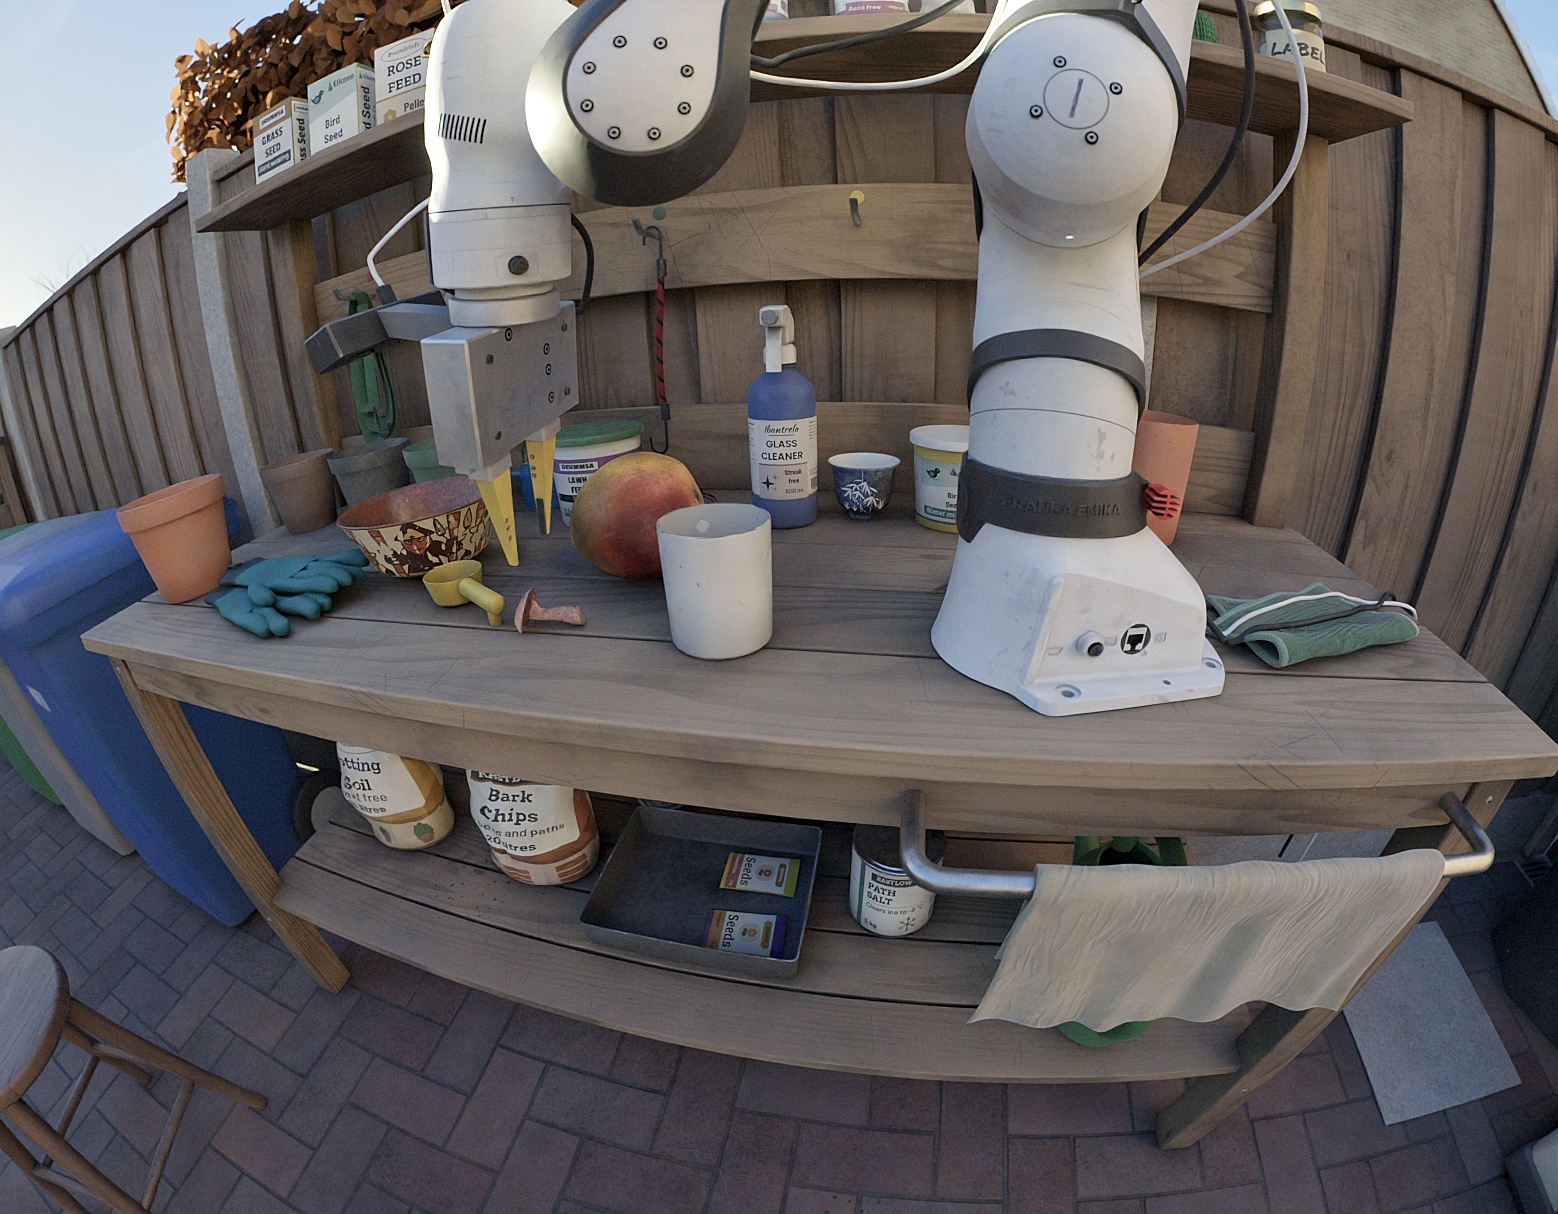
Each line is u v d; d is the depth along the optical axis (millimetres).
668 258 731
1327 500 731
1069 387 315
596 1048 890
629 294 808
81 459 1243
